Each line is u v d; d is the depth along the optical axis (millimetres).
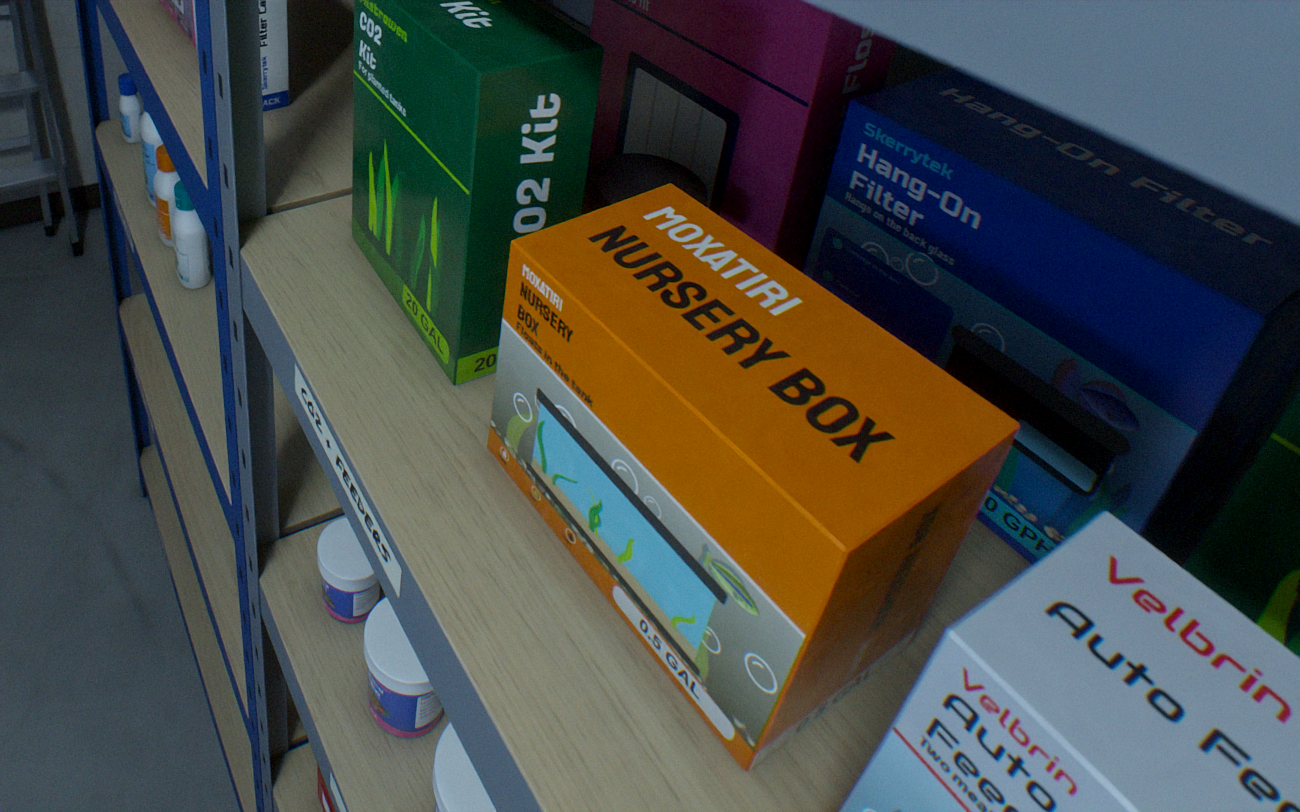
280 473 925
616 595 399
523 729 356
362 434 503
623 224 443
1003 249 406
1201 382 330
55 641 1655
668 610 366
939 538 325
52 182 2887
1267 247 345
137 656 1630
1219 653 223
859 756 336
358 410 519
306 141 800
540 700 367
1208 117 109
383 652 664
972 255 421
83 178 2926
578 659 382
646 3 626
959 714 238
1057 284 383
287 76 845
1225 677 217
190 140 803
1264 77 102
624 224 443
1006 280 406
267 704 962
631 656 382
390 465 483
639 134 655
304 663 742
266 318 616
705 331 372
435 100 501
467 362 530
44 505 1938
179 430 1473
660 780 334
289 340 573
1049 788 212
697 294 394
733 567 326
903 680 363
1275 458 306
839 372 348
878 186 467
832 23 487
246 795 1315
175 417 1499
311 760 1008
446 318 530
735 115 563
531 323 429
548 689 371
